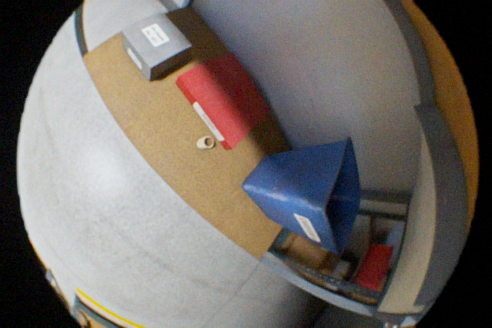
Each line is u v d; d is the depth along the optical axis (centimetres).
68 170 30.1
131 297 41.2
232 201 55.8
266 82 58.7
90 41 24.3
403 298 7.1
